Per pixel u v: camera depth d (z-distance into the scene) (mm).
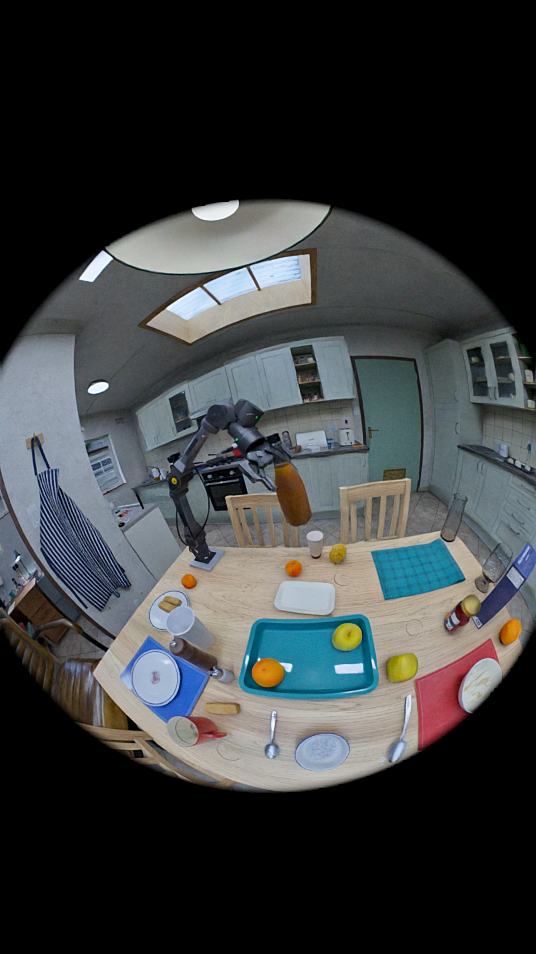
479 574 238
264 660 264
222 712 154
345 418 1915
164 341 1070
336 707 149
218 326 1161
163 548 1255
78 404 1147
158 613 455
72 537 472
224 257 83
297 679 239
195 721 107
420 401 1487
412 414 1616
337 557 542
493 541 634
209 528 2478
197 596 539
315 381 1557
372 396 1693
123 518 1108
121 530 905
